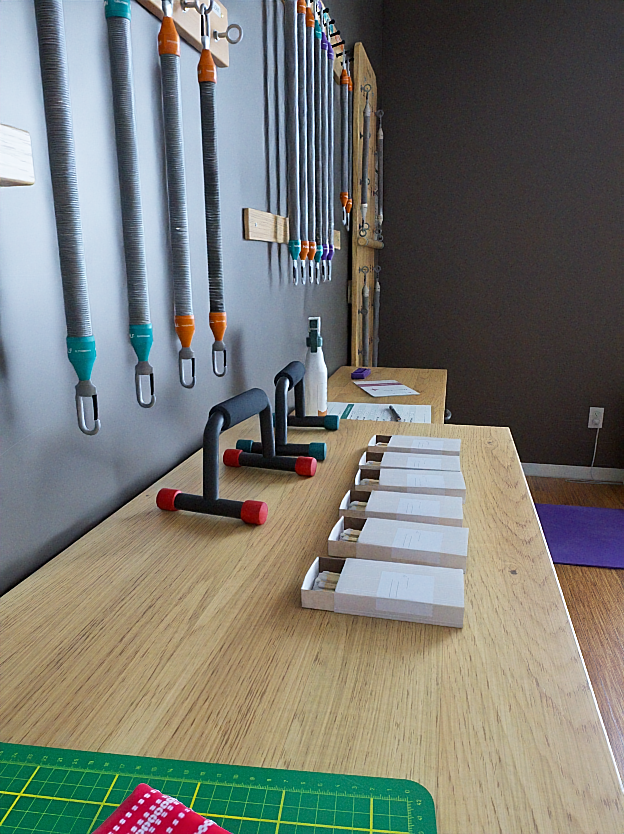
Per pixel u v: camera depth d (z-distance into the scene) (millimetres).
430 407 1547
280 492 783
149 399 830
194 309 960
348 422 1122
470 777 345
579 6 2735
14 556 579
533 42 2815
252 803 327
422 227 3144
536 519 694
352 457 921
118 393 750
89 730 383
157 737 377
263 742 373
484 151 2985
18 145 282
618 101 2796
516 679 427
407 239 3177
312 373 1223
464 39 2879
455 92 2947
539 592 540
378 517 673
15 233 557
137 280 673
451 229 3114
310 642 473
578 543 2505
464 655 455
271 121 1296
